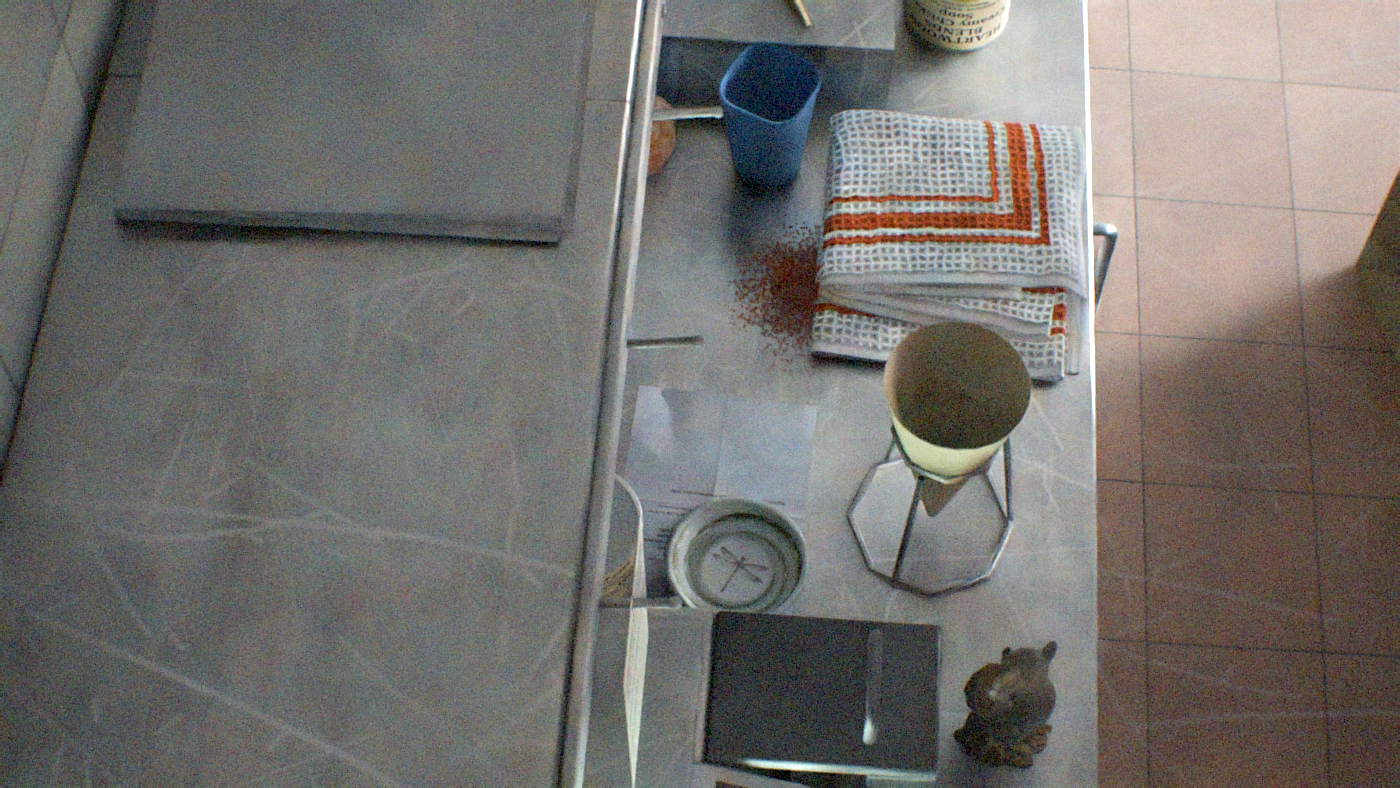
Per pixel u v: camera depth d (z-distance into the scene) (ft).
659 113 3.493
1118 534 8.276
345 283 3.217
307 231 3.263
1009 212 5.326
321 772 2.848
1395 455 8.435
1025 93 5.600
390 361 3.152
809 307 5.284
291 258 3.240
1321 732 7.876
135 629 2.948
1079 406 5.150
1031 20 5.718
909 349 4.561
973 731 4.643
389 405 3.117
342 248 3.248
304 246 3.250
